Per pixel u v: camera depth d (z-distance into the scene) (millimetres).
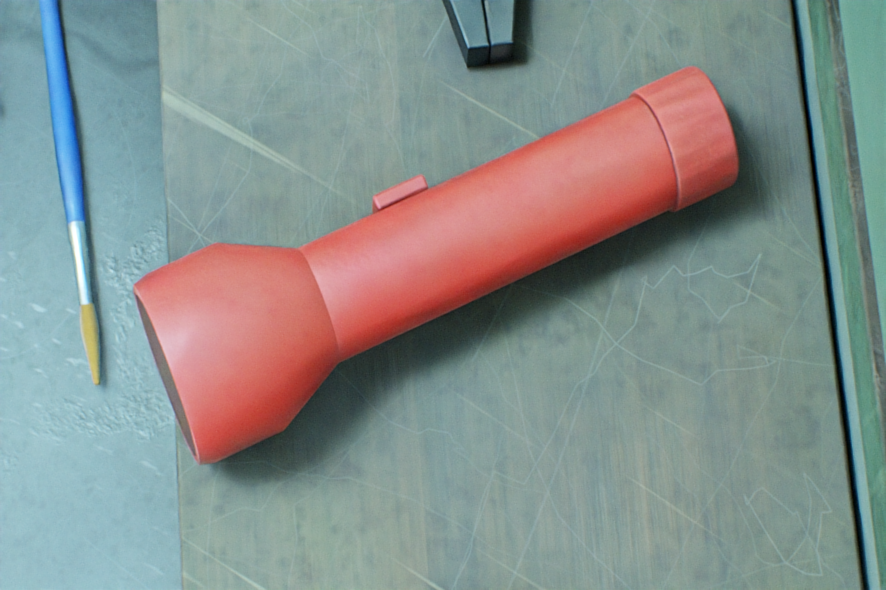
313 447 559
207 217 575
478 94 584
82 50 902
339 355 542
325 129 581
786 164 579
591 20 590
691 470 558
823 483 557
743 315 568
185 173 578
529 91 584
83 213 877
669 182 553
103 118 894
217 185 577
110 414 862
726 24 590
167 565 847
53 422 861
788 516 555
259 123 582
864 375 469
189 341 520
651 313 568
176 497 854
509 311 568
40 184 887
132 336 870
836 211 486
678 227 575
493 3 578
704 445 559
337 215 575
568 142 550
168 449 859
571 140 551
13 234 881
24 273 877
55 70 891
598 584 550
